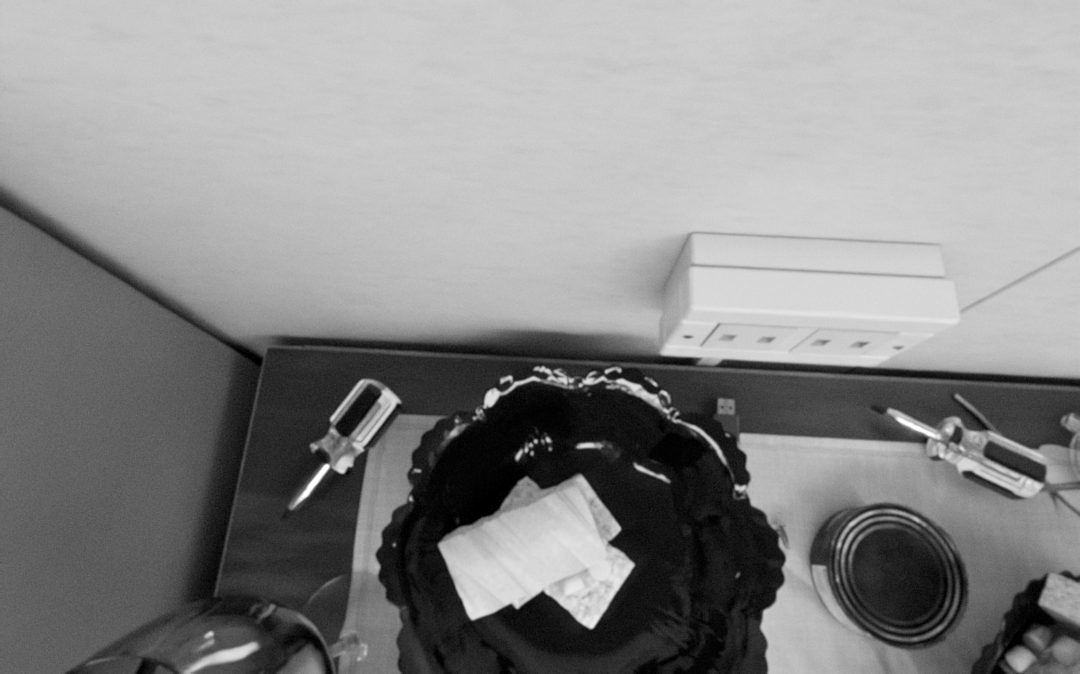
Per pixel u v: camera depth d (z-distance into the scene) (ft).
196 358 1.399
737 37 0.563
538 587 1.049
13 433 0.924
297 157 0.788
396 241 1.001
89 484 1.086
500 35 0.577
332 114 0.701
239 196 0.891
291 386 1.453
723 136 0.699
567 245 0.980
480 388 1.452
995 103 0.625
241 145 0.770
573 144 0.729
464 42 0.587
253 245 1.047
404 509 1.174
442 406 1.437
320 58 0.618
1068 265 0.950
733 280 0.878
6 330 0.903
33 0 0.569
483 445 1.281
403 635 1.103
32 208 0.964
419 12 0.556
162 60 0.634
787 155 0.726
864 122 0.664
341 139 0.746
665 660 1.193
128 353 1.170
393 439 1.408
